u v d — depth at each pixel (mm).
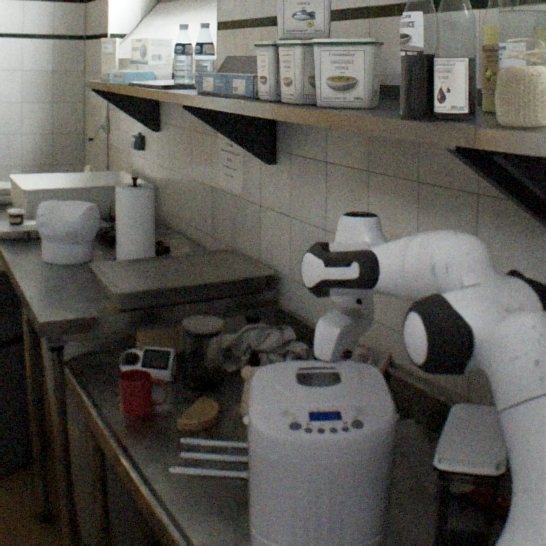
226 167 2545
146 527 2045
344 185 1899
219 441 1417
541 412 652
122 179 3508
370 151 1806
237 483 1255
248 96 1825
